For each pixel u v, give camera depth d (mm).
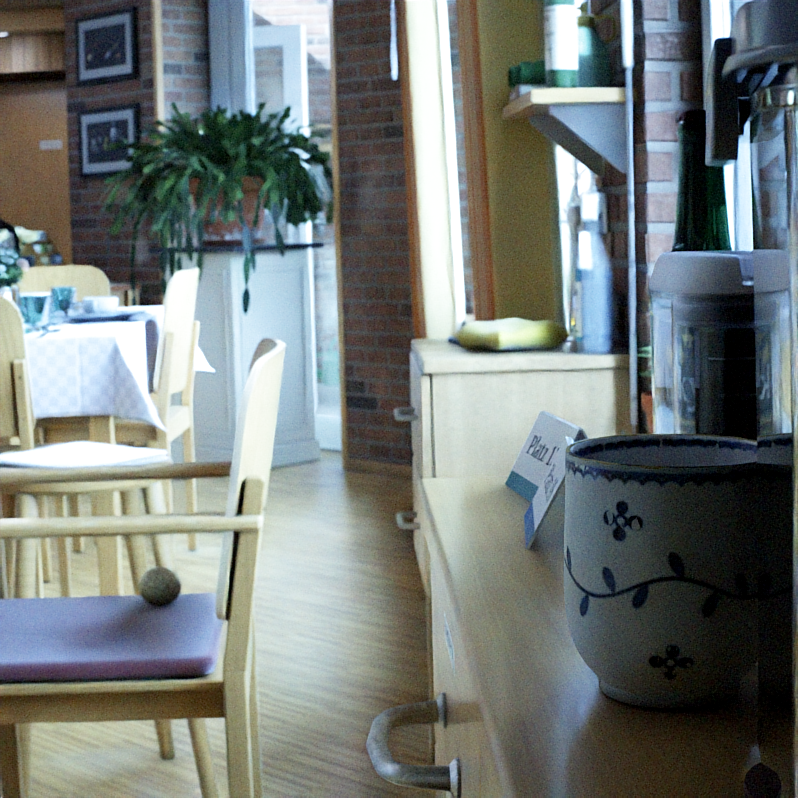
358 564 4588
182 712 1943
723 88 347
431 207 5425
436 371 2440
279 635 3827
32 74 10876
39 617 2131
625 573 510
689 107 2352
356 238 6119
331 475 6170
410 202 5757
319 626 3903
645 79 2341
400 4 5595
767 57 293
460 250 5490
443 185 5416
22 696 1928
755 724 506
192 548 4814
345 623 3925
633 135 2445
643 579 507
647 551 505
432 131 5395
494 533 828
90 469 2244
